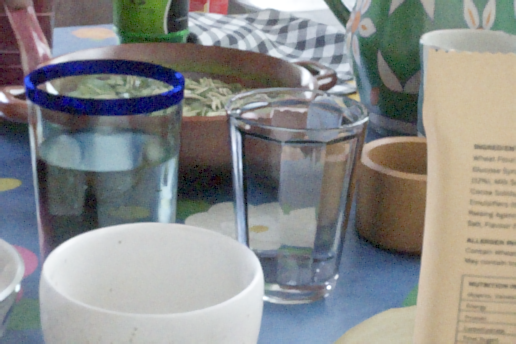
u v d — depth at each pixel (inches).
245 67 31.13
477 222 12.77
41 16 31.32
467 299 13.11
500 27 29.41
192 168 25.46
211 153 25.14
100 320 14.70
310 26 41.61
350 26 31.25
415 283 22.25
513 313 13.15
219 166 25.65
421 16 29.18
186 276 17.94
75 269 17.11
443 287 13.12
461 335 13.30
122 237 17.61
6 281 18.42
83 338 14.90
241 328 15.43
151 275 17.99
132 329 14.63
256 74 30.83
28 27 30.02
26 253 22.81
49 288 15.37
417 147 25.27
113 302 17.85
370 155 24.61
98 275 17.57
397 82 29.96
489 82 12.69
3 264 18.83
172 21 32.36
